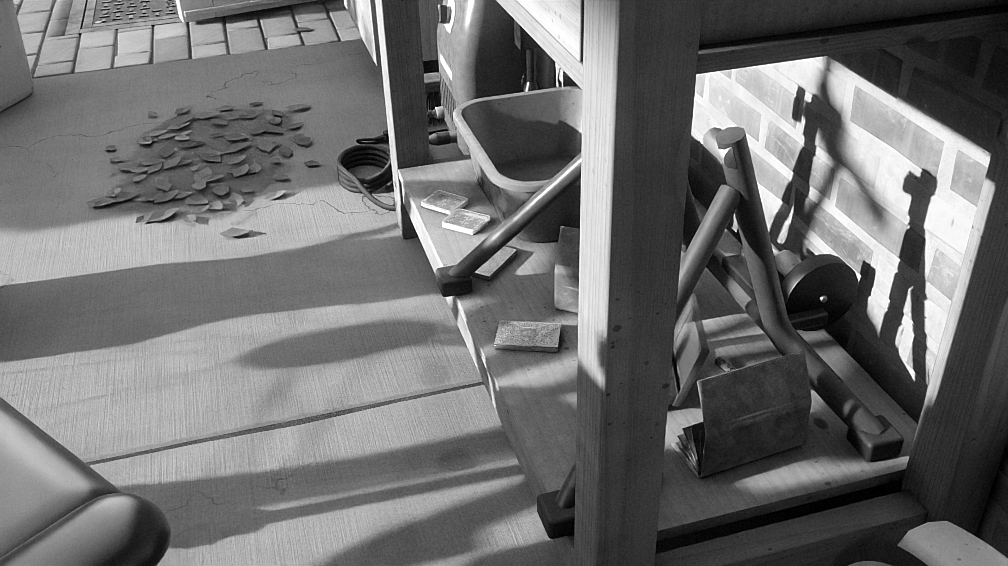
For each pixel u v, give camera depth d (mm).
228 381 1638
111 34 3142
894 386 1325
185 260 1966
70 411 1585
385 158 2256
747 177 1104
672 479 1195
